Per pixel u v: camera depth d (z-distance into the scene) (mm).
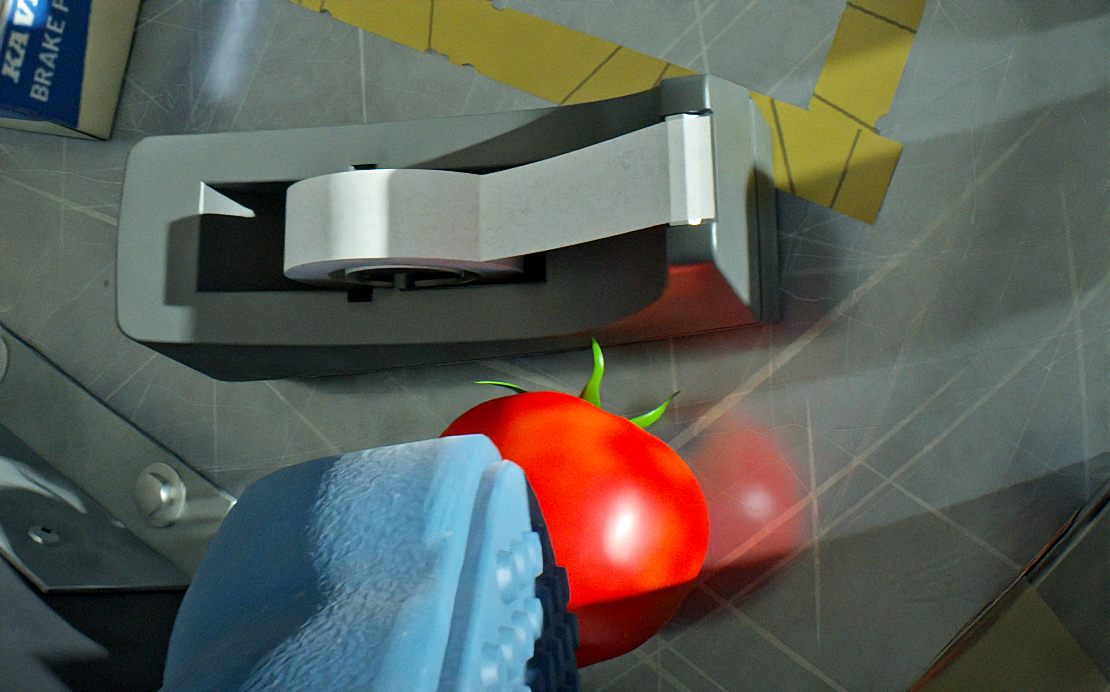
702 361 283
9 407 417
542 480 232
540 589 73
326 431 342
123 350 396
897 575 237
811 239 275
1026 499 223
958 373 243
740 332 279
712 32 306
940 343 248
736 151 249
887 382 253
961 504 233
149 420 382
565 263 274
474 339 280
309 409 347
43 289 427
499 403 256
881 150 270
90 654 285
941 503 236
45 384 409
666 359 289
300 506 69
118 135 425
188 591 73
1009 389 234
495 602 62
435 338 284
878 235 265
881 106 273
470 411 261
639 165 241
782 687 243
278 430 352
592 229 250
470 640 55
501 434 244
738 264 238
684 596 233
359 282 312
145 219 318
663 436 283
